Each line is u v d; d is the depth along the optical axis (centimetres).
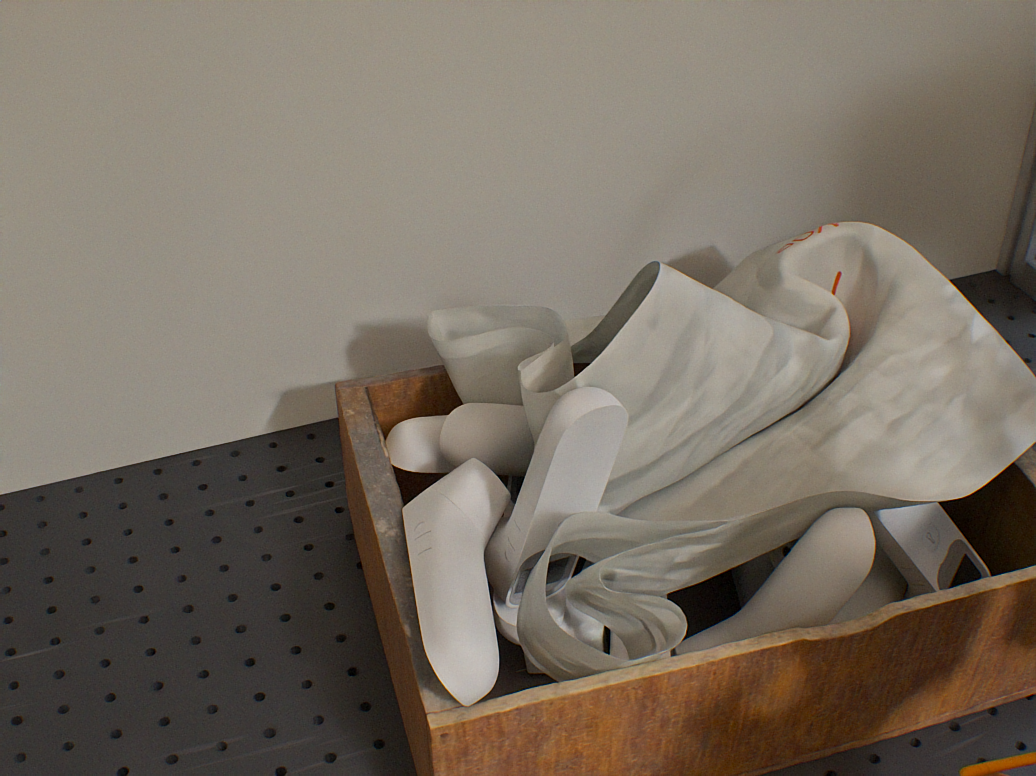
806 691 55.4
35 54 60.5
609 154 77.0
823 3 75.9
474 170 74.2
